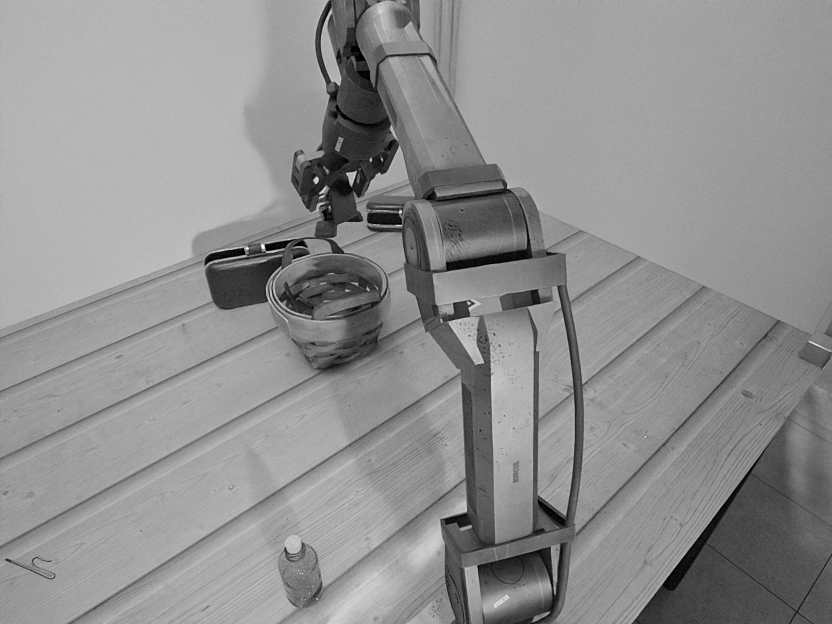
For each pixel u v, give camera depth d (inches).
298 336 31.07
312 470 27.90
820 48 30.04
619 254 44.63
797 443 70.06
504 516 15.70
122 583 23.14
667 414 31.06
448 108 16.40
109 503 26.19
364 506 26.31
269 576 23.54
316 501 26.49
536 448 15.48
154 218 40.06
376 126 24.10
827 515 61.75
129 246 39.78
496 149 51.21
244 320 37.42
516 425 14.71
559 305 39.09
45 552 24.14
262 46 39.38
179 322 37.19
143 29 33.80
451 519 17.66
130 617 22.04
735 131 35.24
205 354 34.69
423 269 14.24
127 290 40.07
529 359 14.11
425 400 31.79
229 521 25.58
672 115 37.88
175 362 34.07
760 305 38.60
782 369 34.04
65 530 25.02
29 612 22.05
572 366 15.03
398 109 16.51
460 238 14.06
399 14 18.51
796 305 36.72
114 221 38.21
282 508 26.17
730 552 58.33
